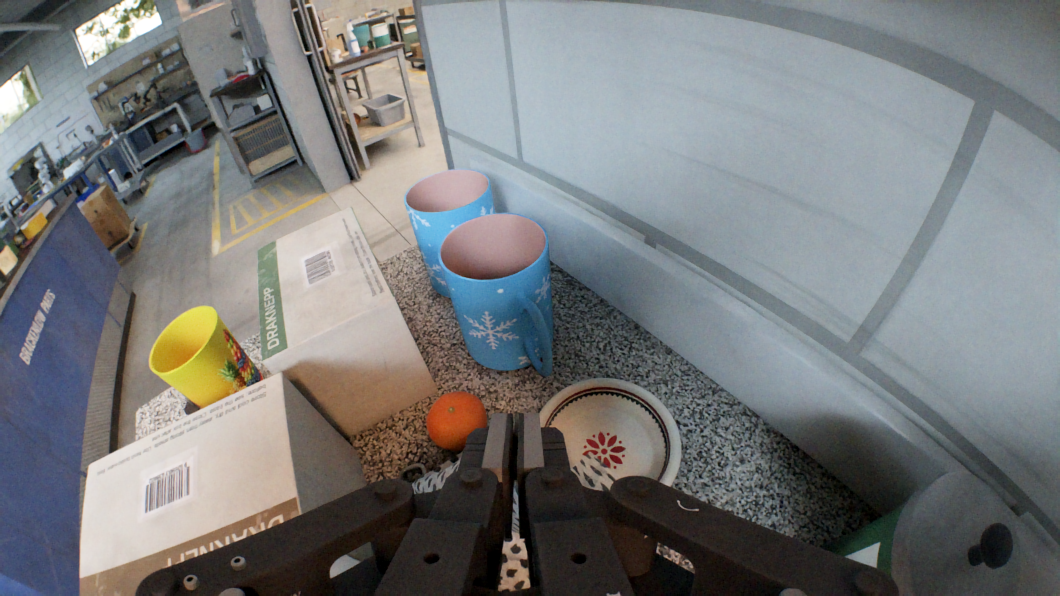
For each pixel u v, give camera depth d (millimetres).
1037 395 109
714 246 298
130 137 4446
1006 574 80
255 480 185
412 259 524
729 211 270
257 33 1991
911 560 112
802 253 234
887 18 117
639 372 365
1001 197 107
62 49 3093
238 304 1924
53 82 3255
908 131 140
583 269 439
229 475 187
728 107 226
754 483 274
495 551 81
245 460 194
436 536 57
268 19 1812
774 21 170
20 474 607
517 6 322
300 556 55
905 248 169
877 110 149
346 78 4142
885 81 137
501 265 405
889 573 125
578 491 78
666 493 74
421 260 520
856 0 125
